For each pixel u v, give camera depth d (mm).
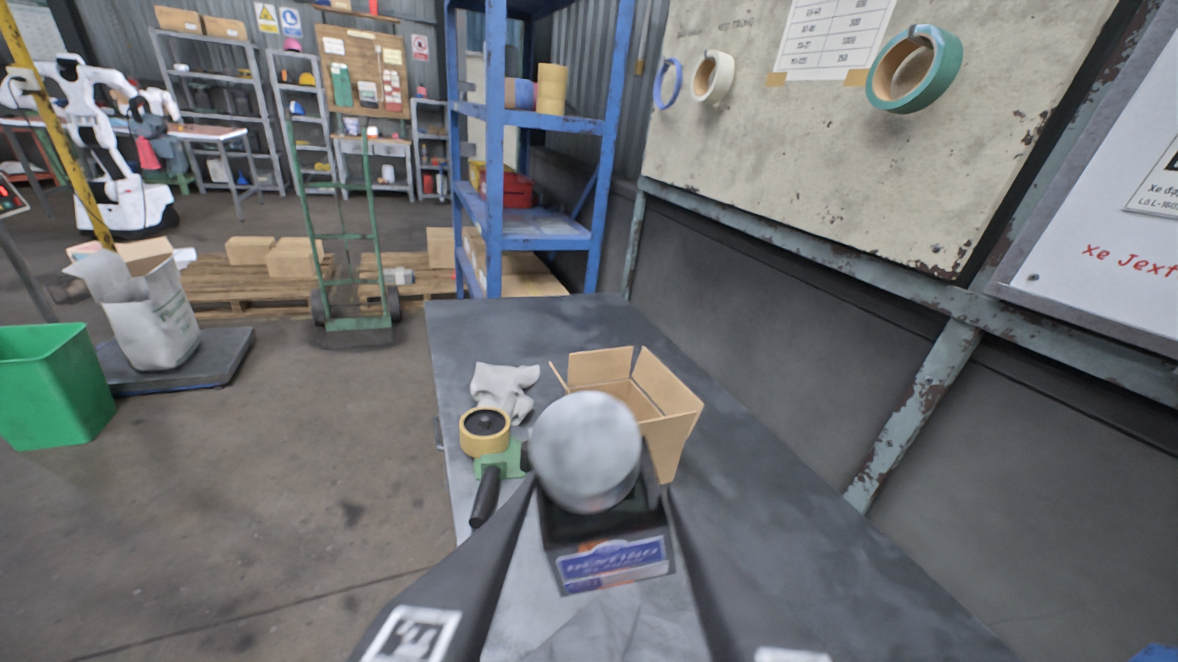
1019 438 573
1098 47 542
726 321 1093
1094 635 523
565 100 1611
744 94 903
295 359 2345
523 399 881
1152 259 426
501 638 520
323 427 1910
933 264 605
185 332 2045
